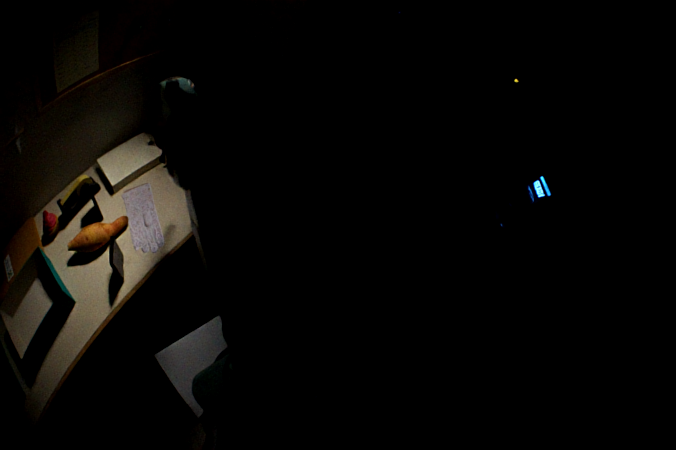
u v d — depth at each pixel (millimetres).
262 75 958
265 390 272
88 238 411
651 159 1041
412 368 1220
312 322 1548
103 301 408
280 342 268
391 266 2045
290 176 1145
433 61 2407
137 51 436
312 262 1789
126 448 637
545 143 5021
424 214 2616
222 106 171
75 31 192
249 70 1006
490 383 684
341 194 2278
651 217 1959
